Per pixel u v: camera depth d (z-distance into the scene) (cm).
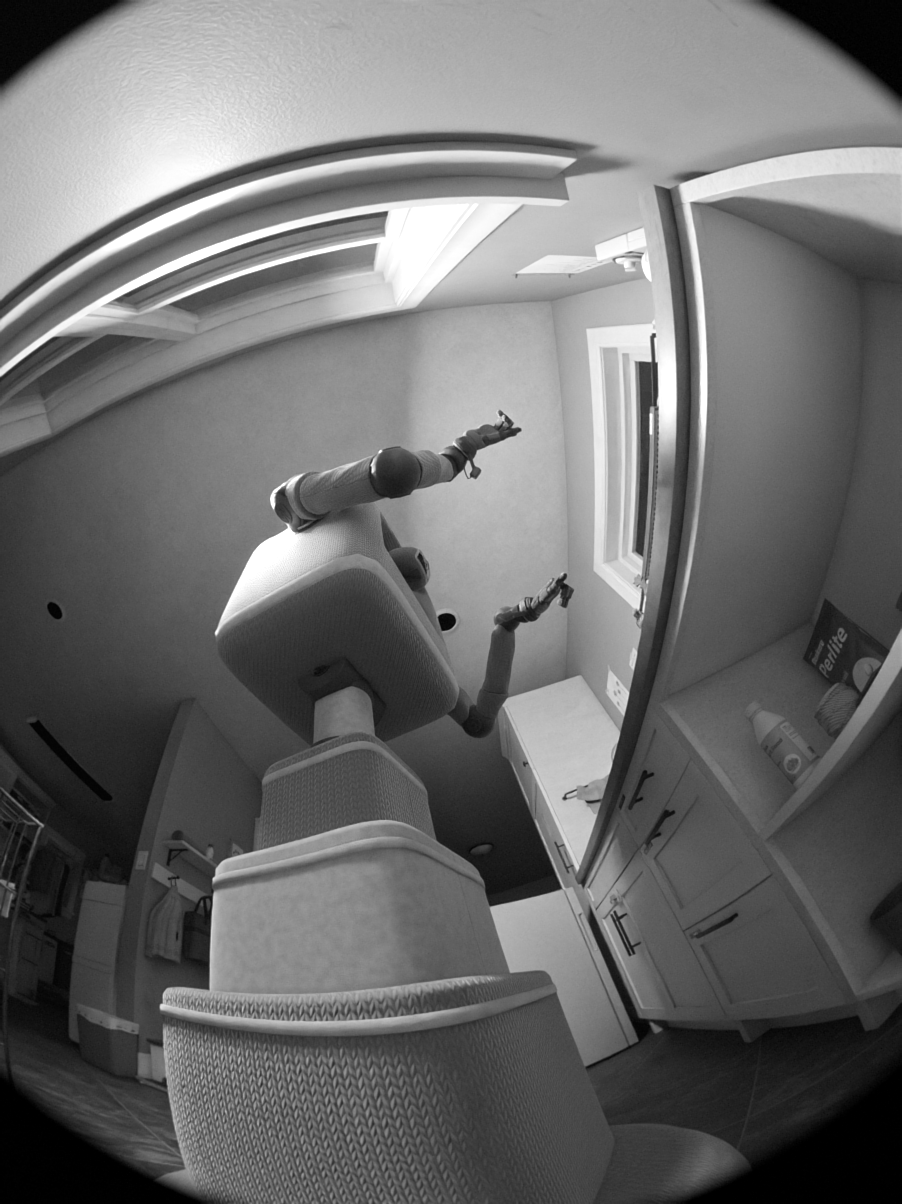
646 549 140.2
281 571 68.6
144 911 110.6
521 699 259.3
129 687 223.7
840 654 54.1
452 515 216.6
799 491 56.4
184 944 118.0
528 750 223.8
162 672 224.1
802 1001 20.8
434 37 8.4
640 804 87.6
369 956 21.7
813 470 54.8
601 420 163.4
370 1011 15.4
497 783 361.4
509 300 156.7
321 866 29.6
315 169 24.3
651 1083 33.1
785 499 56.4
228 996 17.1
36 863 183.2
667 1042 58.1
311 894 27.4
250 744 270.5
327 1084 10.5
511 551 235.6
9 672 191.2
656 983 76.0
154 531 181.7
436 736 304.3
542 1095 11.1
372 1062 12.0
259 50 6.4
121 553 181.6
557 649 284.5
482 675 280.7
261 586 67.4
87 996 58.8
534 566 244.3
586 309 143.6
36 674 199.2
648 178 30.4
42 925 133.3
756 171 17.2
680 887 68.4
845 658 52.3
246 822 244.8
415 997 16.2
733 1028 40.8
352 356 165.7
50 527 160.7
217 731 254.7
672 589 62.0
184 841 152.7
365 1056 12.5
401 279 101.4
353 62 10.3
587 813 181.1
